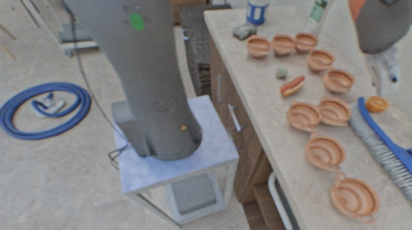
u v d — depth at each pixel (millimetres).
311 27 691
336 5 718
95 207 1272
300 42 661
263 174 776
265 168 718
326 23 781
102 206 1278
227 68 701
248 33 733
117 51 264
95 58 2104
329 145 463
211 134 616
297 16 871
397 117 562
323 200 419
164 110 409
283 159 469
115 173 1405
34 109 1647
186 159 564
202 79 1276
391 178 450
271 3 1130
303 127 475
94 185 1351
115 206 1281
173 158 548
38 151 1472
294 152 482
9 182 1335
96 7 220
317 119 499
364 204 395
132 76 305
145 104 379
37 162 1423
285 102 574
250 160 738
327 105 537
